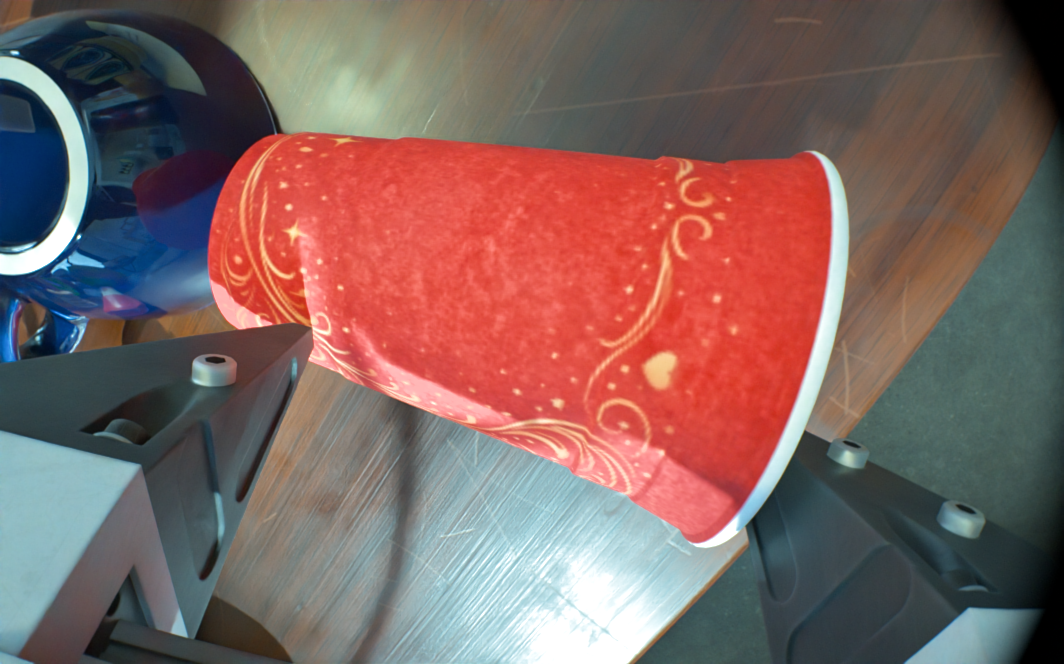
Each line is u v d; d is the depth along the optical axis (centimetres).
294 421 18.4
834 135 13.6
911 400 98.7
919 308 14.2
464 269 10.1
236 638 21.1
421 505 18.3
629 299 9.1
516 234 9.9
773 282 8.3
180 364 8.7
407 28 14.9
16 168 12.4
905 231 13.8
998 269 90.2
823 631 7.4
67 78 11.6
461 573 18.6
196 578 7.7
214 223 12.1
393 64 15.2
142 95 12.4
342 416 18.0
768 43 13.4
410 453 17.9
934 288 14.0
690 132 14.3
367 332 11.1
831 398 15.2
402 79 15.3
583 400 9.7
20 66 11.5
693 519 10.0
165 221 13.3
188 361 8.9
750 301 8.4
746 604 114.3
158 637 5.8
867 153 13.6
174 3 15.8
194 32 14.9
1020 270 89.3
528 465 17.3
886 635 6.2
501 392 10.4
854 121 13.5
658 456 9.6
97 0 16.2
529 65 14.6
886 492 8.1
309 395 18.1
